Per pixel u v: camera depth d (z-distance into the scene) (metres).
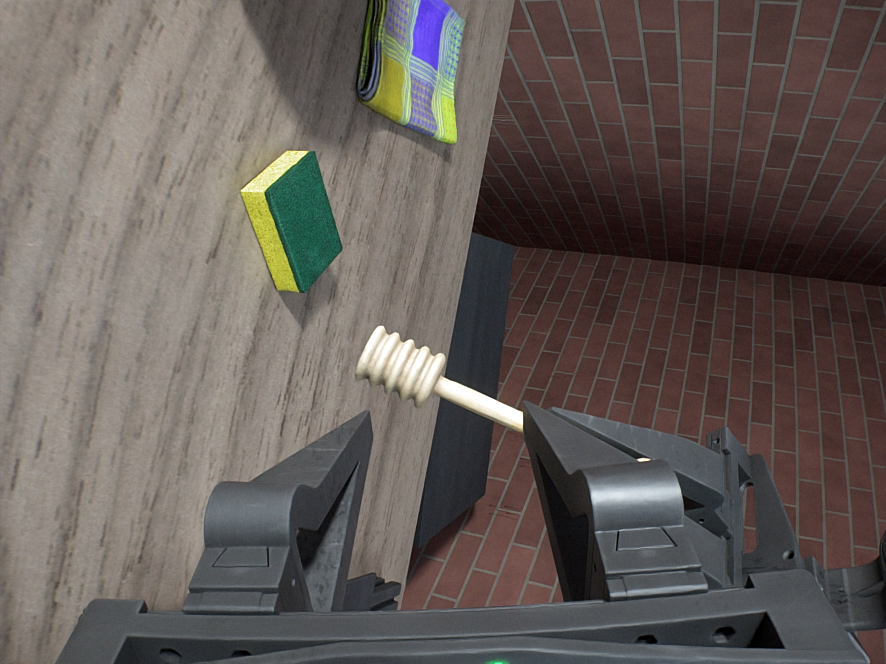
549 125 1.806
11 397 0.353
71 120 0.363
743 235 2.351
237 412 0.556
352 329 0.722
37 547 0.379
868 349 2.259
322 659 0.098
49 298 0.370
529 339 2.543
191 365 0.496
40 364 0.370
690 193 2.076
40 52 0.334
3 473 0.353
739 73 1.346
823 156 1.616
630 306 2.642
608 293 2.734
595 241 2.811
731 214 2.175
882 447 1.890
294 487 0.144
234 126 0.499
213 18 0.455
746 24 1.173
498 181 2.323
